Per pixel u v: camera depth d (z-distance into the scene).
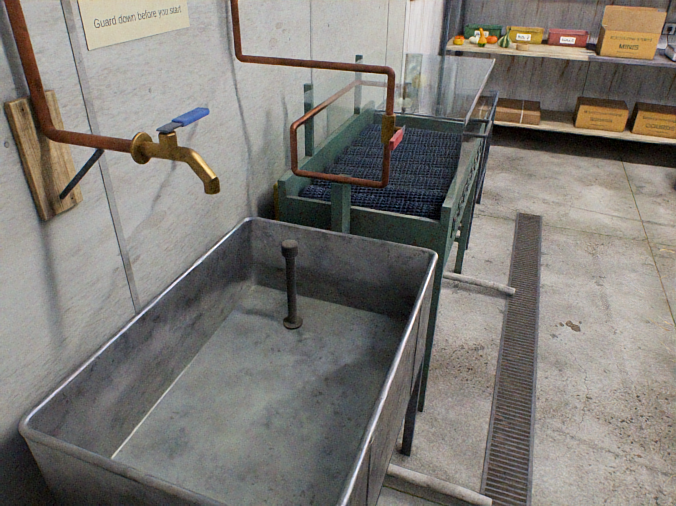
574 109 4.964
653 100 4.689
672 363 2.319
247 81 1.644
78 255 1.103
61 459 0.912
